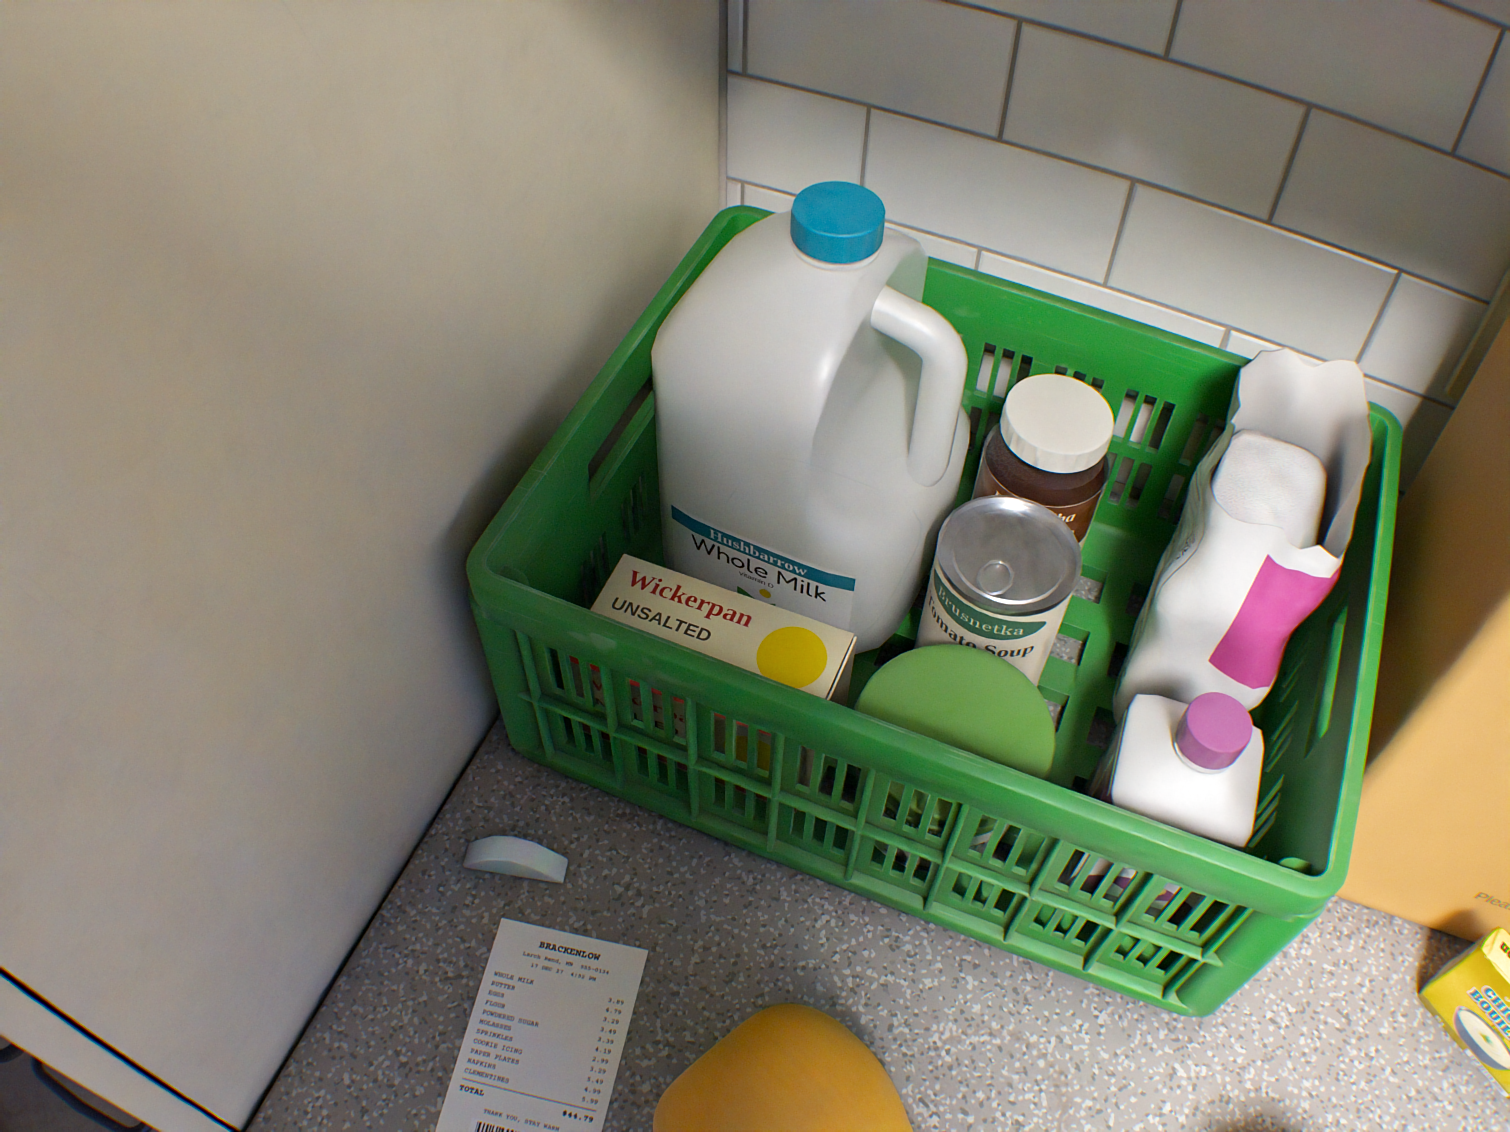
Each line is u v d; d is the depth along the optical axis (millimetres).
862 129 683
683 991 605
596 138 574
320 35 366
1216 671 601
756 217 699
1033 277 711
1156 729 551
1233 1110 564
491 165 495
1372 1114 558
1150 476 720
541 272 572
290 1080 571
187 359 366
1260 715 687
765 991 605
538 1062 581
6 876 354
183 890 455
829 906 633
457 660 631
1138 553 757
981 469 684
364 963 610
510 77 483
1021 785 486
